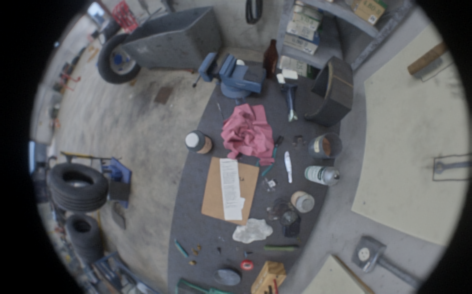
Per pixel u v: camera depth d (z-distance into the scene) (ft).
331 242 1.226
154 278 3.710
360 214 0.913
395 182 0.622
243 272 1.569
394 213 0.516
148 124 4.896
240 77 1.579
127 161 4.685
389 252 0.397
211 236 1.676
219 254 1.599
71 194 1.102
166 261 3.998
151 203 4.427
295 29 1.652
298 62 2.811
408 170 0.508
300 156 1.820
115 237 4.034
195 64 4.340
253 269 1.578
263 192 1.763
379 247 0.480
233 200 1.735
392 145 0.748
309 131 1.866
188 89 5.063
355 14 0.751
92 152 4.805
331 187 1.808
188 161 1.833
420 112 0.406
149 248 4.078
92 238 2.482
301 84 1.974
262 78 1.573
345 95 1.085
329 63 1.288
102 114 5.150
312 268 1.232
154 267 3.879
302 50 1.929
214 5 2.894
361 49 1.382
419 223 0.232
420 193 0.326
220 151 1.846
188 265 1.579
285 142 1.849
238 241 1.664
